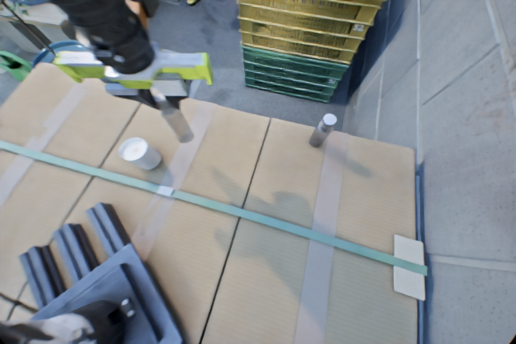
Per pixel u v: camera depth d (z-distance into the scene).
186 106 0.512
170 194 0.416
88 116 0.503
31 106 0.516
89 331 0.247
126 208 0.416
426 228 0.421
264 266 0.372
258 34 0.986
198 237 0.392
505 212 0.292
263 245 0.385
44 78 0.551
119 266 0.330
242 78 1.391
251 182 0.469
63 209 0.418
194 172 0.444
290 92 1.320
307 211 0.408
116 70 0.229
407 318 0.342
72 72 0.252
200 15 1.640
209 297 0.355
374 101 0.857
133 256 0.349
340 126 1.232
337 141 0.467
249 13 0.913
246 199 0.419
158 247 0.386
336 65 1.015
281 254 0.379
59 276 0.367
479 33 0.418
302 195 0.421
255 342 0.333
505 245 0.280
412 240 0.381
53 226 0.405
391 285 0.360
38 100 0.523
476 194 0.341
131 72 0.230
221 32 1.565
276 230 0.395
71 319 0.249
